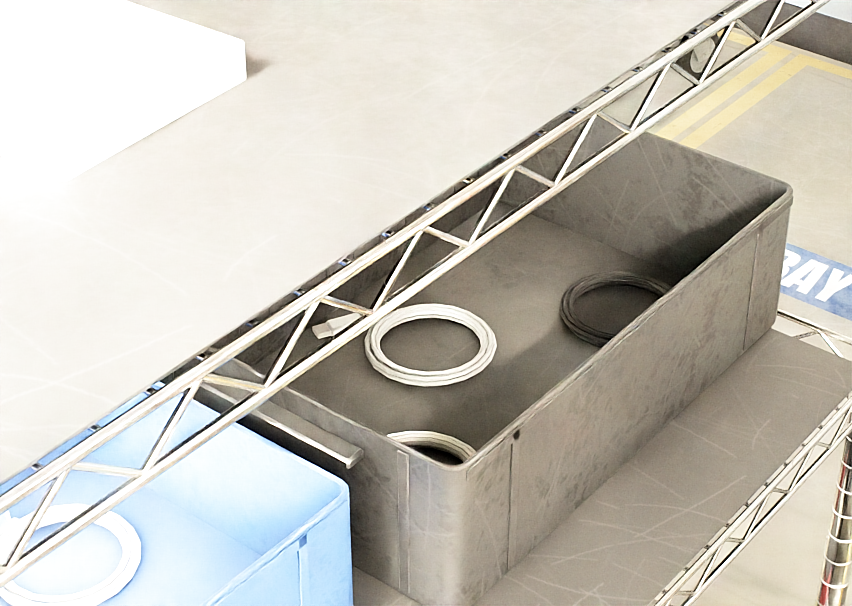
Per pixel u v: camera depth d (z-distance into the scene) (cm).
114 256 68.1
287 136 76.1
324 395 124.7
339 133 76.3
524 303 134.5
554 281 137.0
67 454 58.3
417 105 78.5
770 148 359.1
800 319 135.3
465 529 103.3
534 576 110.9
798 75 387.1
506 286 136.4
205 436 64.0
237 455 107.2
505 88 79.9
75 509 112.7
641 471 119.6
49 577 108.9
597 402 111.9
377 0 88.0
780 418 124.5
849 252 325.9
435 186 72.5
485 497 103.9
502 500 105.9
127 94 75.1
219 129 76.7
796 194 343.6
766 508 265.3
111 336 63.6
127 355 62.6
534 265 138.9
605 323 132.3
